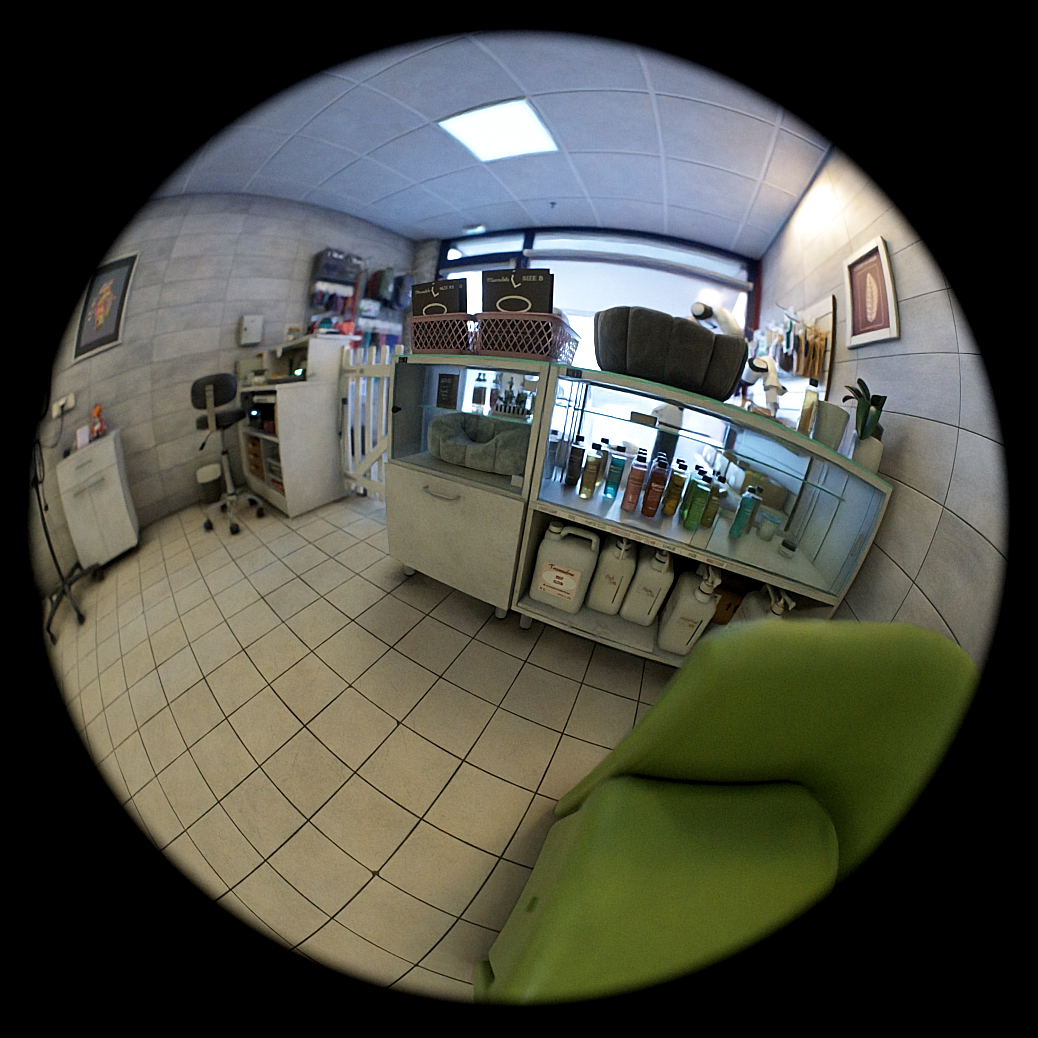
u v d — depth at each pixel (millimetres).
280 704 584
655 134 473
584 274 2722
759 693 191
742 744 219
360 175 936
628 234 1748
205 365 1152
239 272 1004
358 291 2125
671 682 283
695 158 553
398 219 1782
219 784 261
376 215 1625
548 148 815
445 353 831
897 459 344
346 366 1478
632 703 815
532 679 885
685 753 250
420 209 1644
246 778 331
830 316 586
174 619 619
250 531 1297
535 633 1077
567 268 2689
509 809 491
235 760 357
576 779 579
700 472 825
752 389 1691
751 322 1639
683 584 864
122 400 555
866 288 283
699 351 566
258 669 652
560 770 604
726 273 1787
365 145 602
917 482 258
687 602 789
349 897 167
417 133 608
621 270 2442
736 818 174
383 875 260
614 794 250
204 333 1021
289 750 473
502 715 751
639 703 815
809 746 185
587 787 372
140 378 650
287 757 452
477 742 660
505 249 2547
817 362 724
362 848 311
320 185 891
